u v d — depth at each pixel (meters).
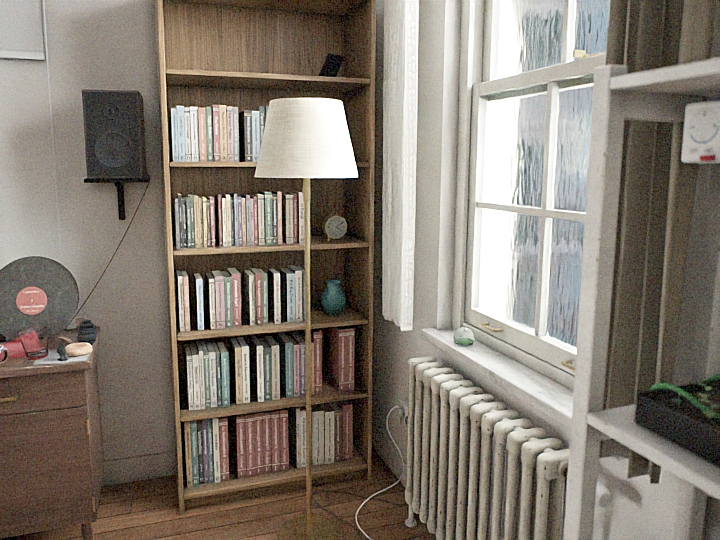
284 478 2.373
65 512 1.930
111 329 2.372
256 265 2.512
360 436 2.558
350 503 2.334
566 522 1.004
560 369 1.606
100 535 2.121
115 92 2.032
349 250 2.582
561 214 1.586
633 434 0.868
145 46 2.261
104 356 2.378
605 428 0.907
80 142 2.235
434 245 2.109
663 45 0.978
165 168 2.048
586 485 0.969
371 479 2.513
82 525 2.002
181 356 2.463
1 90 2.124
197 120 2.118
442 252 2.083
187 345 2.368
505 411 1.593
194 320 2.371
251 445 2.366
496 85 1.833
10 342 2.039
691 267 1.109
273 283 2.309
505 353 1.843
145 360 2.434
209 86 2.343
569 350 1.578
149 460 2.495
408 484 2.084
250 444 2.364
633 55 1.051
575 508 0.981
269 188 2.482
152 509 2.289
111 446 2.439
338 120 1.810
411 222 2.038
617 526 1.320
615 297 1.123
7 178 2.171
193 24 2.289
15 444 1.849
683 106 0.925
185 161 2.124
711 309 1.012
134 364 2.422
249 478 2.372
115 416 2.427
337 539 2.073
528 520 1.426
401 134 1.999
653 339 1.058
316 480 2.458
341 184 2.585
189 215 2.155
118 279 2.353
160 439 2.503
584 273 0.936
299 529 2.129
